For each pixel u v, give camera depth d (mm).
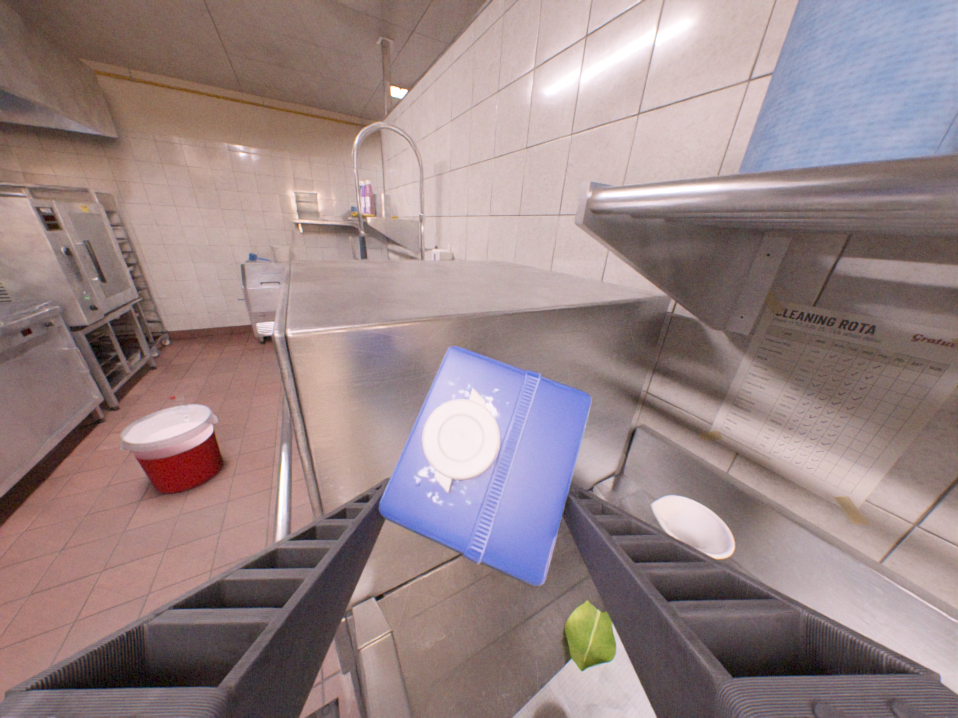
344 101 3310
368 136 3904
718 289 504
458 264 917
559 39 812
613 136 720
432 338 380
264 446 2072
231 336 3906
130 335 3524
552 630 491
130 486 1715
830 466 484
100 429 2142
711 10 530
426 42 2161
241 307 3936
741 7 496
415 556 527
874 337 427
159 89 2958
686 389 661
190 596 65
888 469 434
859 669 52
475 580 555
